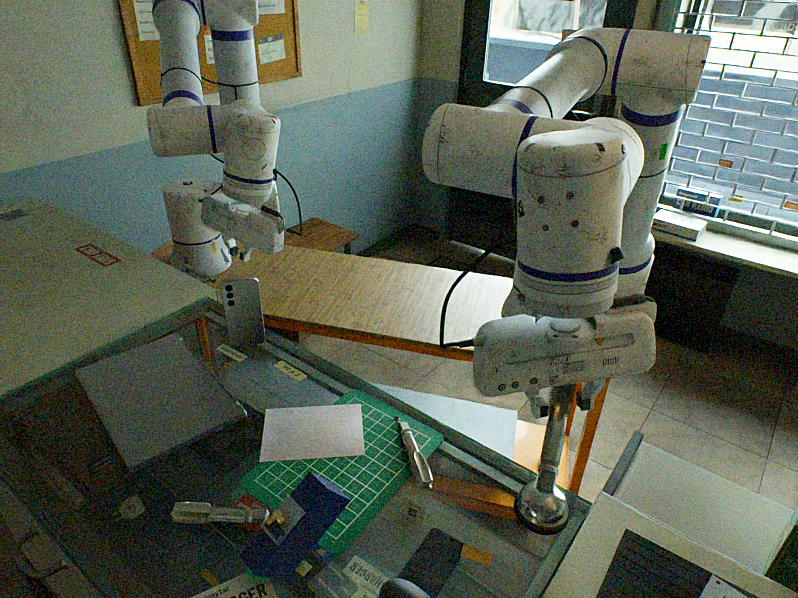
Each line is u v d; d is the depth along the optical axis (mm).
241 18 1540
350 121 3103
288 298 1769
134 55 2040
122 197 2202
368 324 1656
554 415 641
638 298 605
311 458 968
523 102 733
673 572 803
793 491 2121
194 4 1455
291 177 2888
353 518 869
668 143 1137
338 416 1057
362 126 3197
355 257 2016
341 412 1067
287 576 773
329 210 3211
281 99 2668
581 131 552
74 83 1929
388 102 3310
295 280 1866
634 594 775
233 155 1093
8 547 1848
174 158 2325
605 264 535
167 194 1748
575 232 516
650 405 2511
